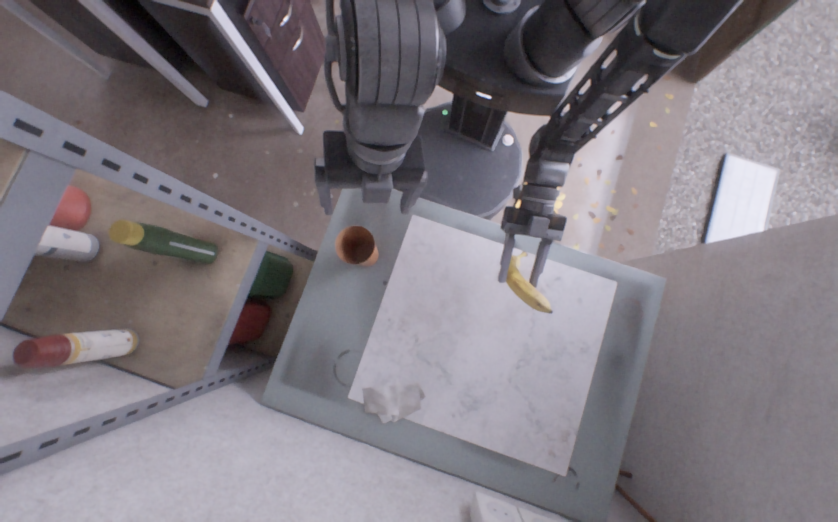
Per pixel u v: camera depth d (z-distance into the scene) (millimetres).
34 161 301
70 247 646
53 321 683
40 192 312
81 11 1372
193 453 502
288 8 1320
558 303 751
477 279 760
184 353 672
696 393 804
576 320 746
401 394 723
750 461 640
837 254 612
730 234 1612
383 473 627
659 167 1680
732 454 676
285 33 1346
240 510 425
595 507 697
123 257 699
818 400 568
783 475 582
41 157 304
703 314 860
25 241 313
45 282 693
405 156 348
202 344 675
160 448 488
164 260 697
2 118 270
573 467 708
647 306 751
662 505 793
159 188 429
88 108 1743
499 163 1424
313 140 1711
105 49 1637
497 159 1427
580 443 714
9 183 291
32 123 289
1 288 307
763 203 1634
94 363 666
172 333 678
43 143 301
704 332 839
